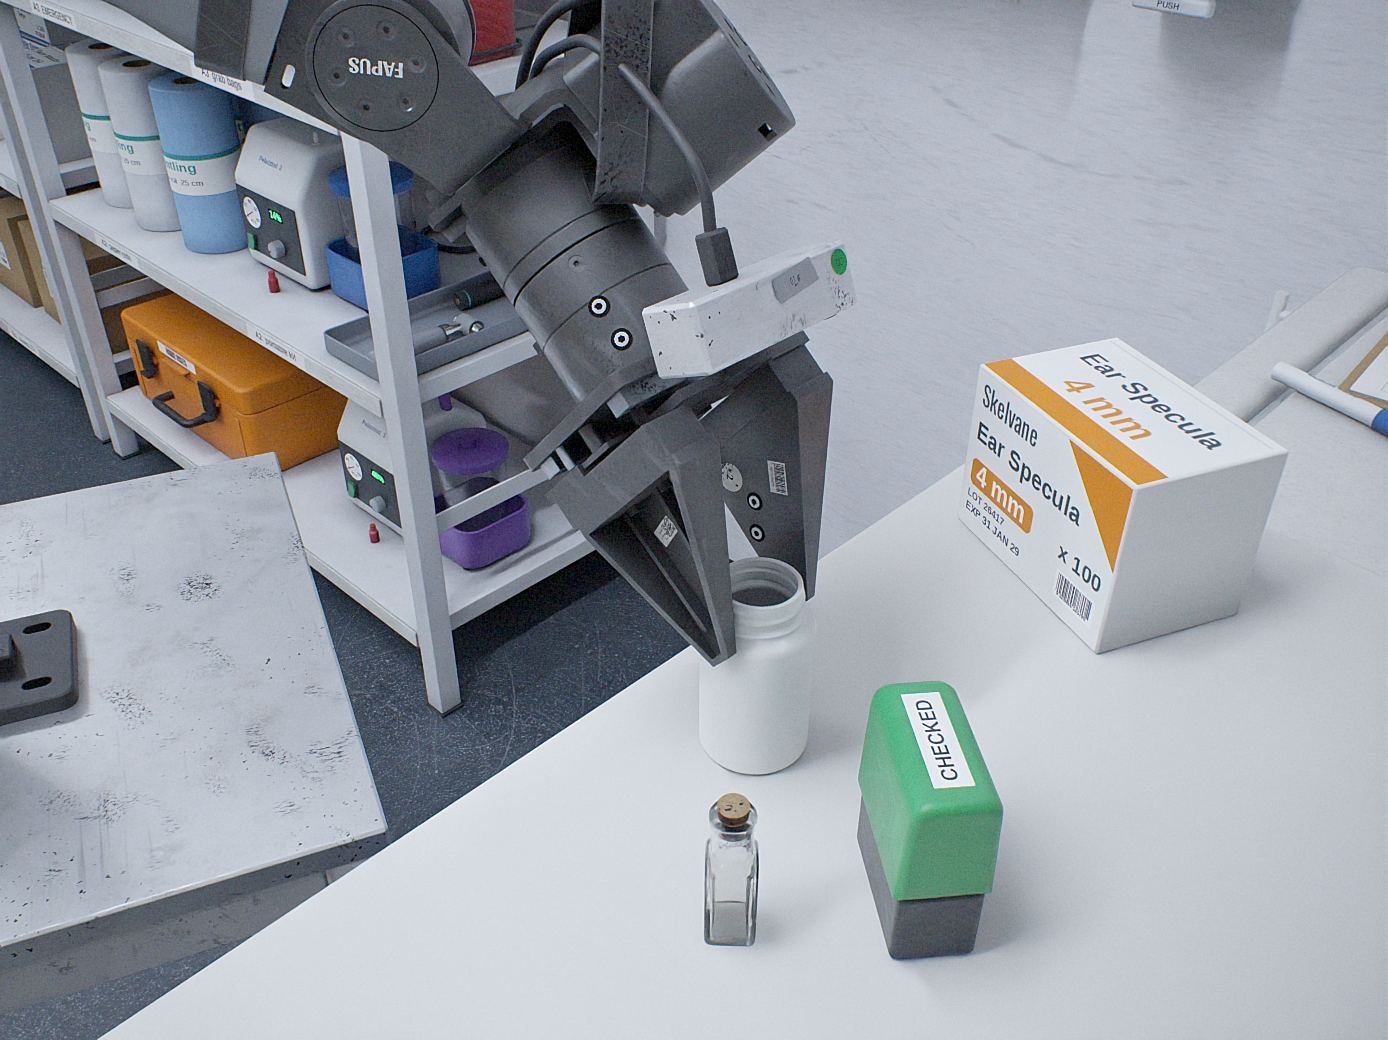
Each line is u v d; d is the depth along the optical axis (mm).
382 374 1553
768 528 525
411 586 1747
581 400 488
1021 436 619
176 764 600
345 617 2048
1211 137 1208
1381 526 778
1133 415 598
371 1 422
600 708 569
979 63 1349
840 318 1639
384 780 1753
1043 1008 444
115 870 548
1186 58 1195
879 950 463
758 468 516
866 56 1446
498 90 1522
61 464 2430
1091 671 591
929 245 1492
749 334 431
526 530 1950
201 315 2261
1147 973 456
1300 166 1162
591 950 463
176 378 2201
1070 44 1269
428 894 483
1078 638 611
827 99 1510
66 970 540
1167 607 601
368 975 454
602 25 434
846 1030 436
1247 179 1201
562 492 486
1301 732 558
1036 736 555
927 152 1441
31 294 2662
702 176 426
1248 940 467
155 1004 444
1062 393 615
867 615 625
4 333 2896
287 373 2081
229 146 1896
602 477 467
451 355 1655
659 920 474
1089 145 1299
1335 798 526
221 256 1954
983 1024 438
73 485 2369
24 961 526
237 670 656
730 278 437
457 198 493
